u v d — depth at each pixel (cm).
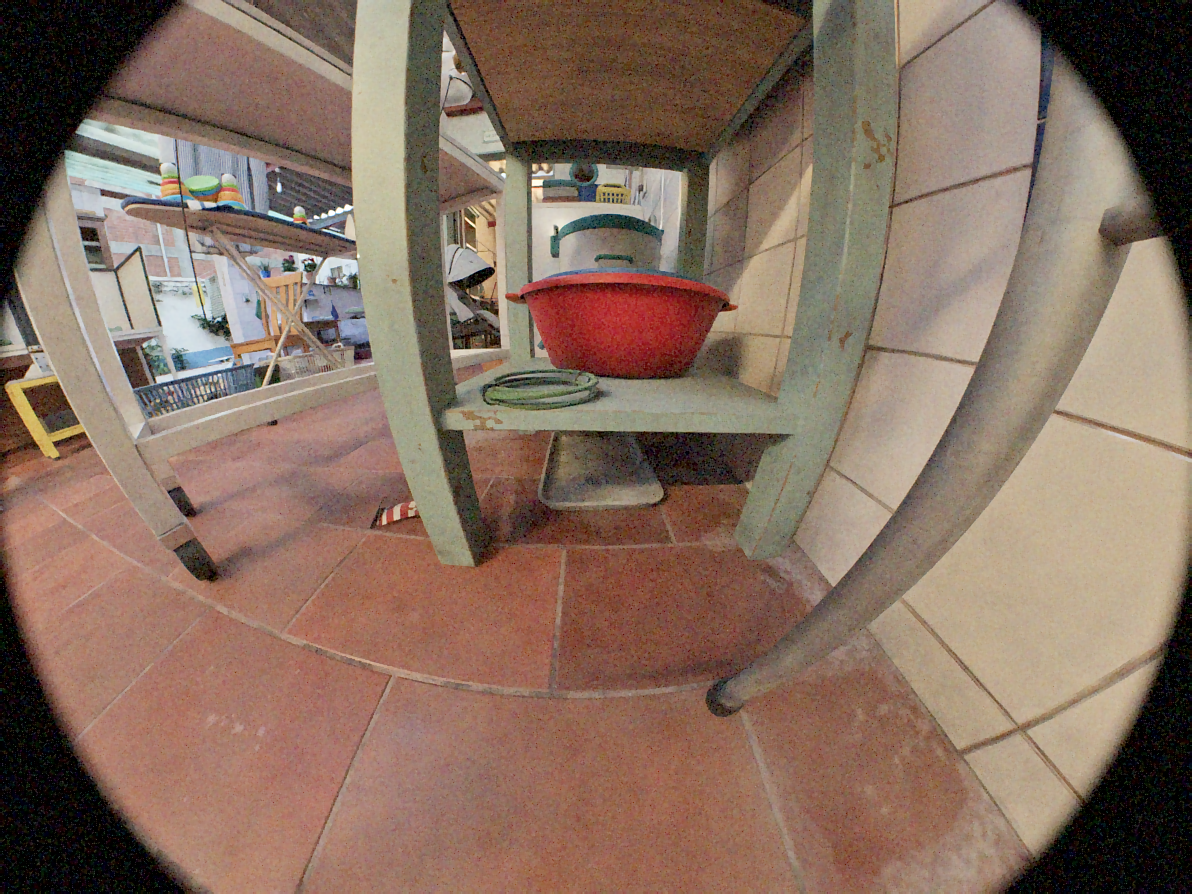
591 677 18.3
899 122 10.8
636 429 22.5
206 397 63.9
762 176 32.0
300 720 10.7
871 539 20.3
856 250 14.7
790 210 28.2
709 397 27.5
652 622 23.2
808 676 16.3
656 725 14.7
